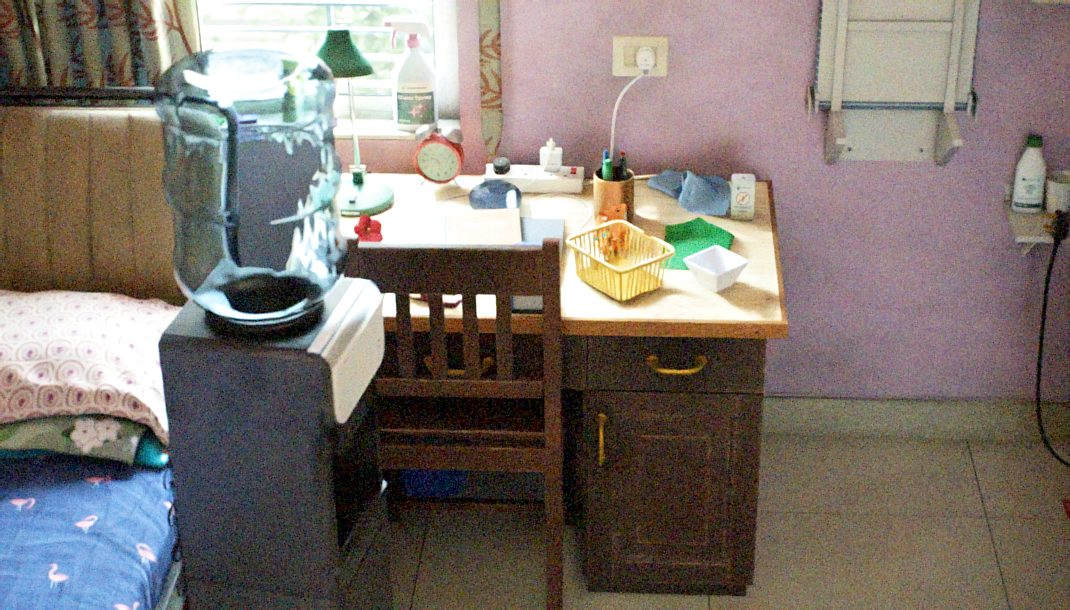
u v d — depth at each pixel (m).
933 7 3.806
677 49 3.938
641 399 3.579
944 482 4.192
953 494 4.151
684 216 3.829
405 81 4.024
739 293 3.543
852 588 3.864
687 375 3.547
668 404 3.580
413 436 3.598
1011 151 4.002
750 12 3.889
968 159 4.017
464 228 3.708
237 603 3.135
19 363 3.477
